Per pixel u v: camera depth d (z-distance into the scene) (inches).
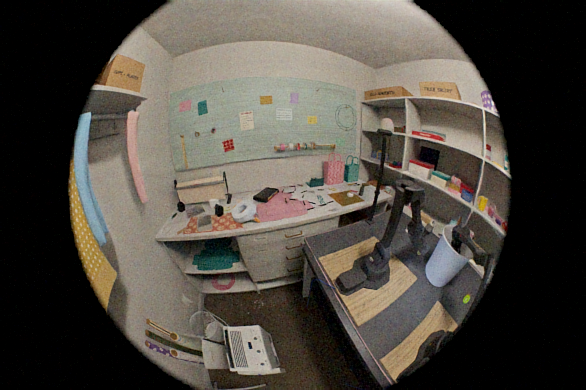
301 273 50.53
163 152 32.89
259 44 32.19
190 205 41.50
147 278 14.94
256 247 34.03
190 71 28.98
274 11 15.41
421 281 13.93
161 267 22.36
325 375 10.71
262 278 39.77
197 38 18.78
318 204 41.24
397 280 16.39
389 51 25.73
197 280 38.10
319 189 50.69
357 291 16.99
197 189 39.78
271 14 16.75
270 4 12.00
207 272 34.16
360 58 39.69
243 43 30.32
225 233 29.46
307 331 29.14
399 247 24.23
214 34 20.46
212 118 38.79
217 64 31.57
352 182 57.51
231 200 45.15
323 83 44.12
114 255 7.32
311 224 36.22
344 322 12.65
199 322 23.48
